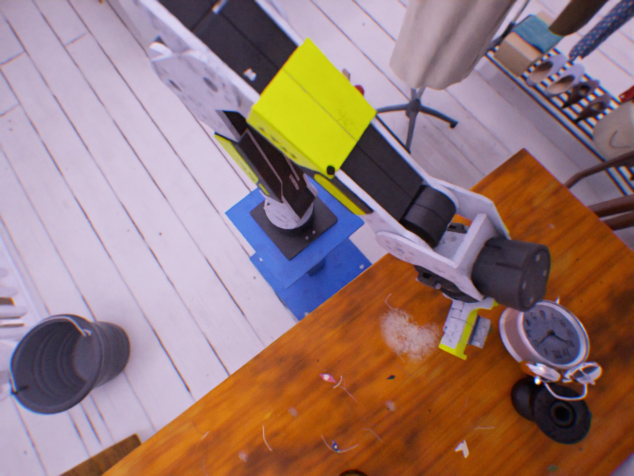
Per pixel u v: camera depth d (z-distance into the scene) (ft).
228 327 4.265
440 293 1.659
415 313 1.639
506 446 1.478
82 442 3.992
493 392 1.535
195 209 4.697
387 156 0.756
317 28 5.422
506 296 0.762
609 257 1.671
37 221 4.746
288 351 1.617
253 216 1.952
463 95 4.995
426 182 0.815
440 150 4.781
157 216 4.694
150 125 5.077
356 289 1.680
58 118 5.176
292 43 0.631
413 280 1.680
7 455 3.985
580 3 3.153
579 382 1.334
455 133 4.840
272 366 1.602
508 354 1.574
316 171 0.711
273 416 1.546
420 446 1.491
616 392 1.515
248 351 4.181
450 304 1.643
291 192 1.354
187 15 0.544
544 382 1.336
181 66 0.623
